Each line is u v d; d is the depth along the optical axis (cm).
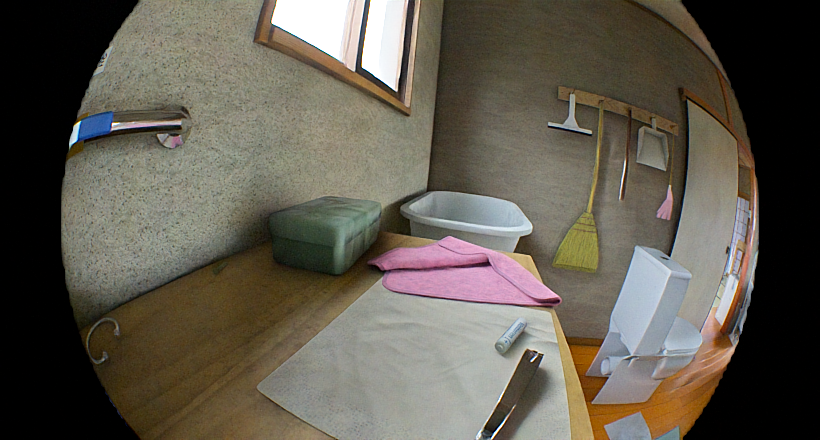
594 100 103.2
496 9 108.0
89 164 8.0
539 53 108.7
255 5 21.3
